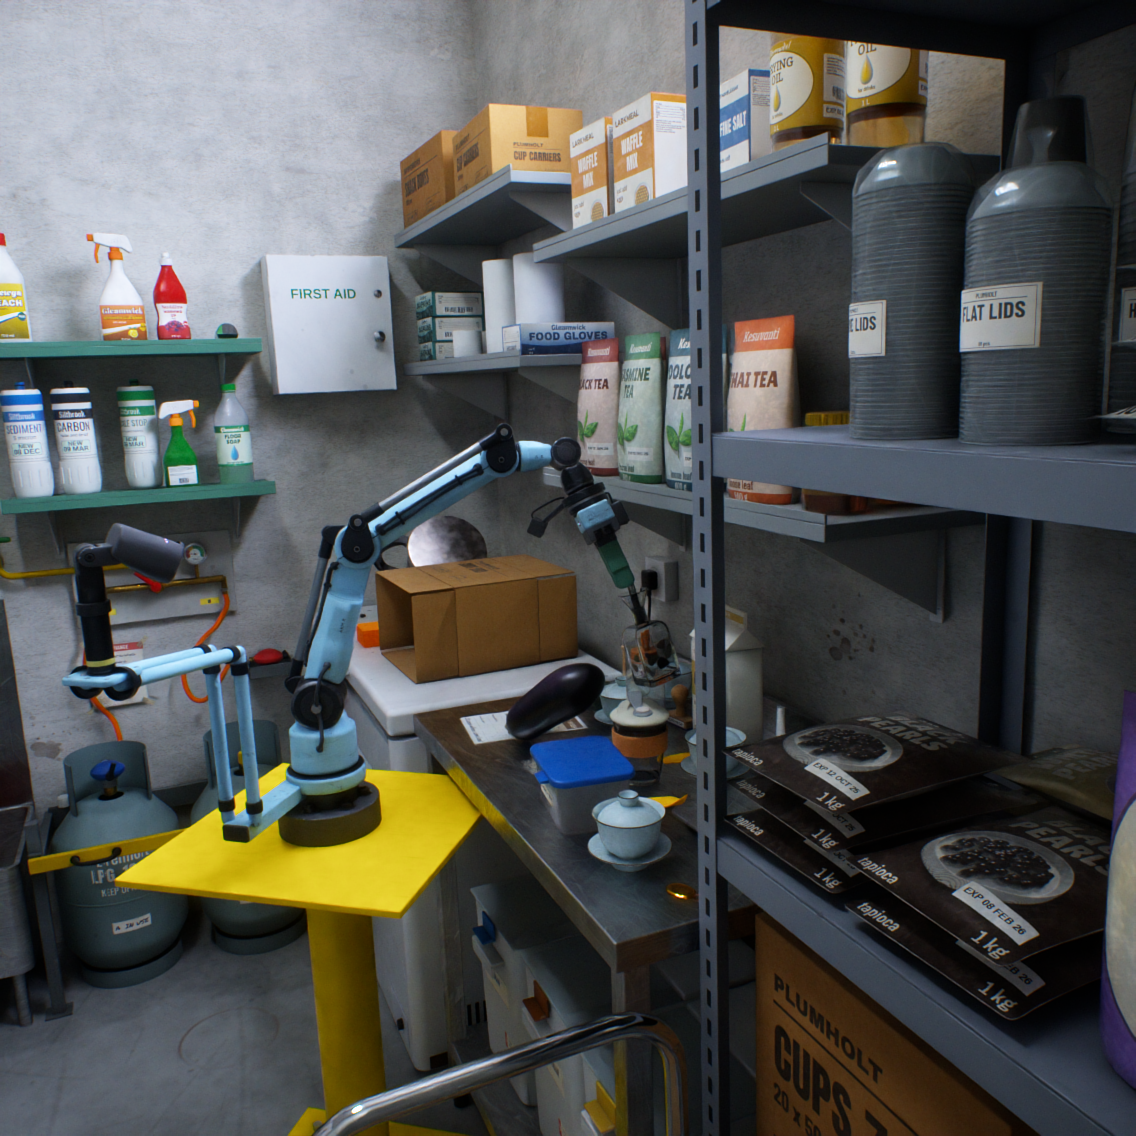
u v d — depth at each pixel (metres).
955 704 1.370
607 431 1.818
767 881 1.000
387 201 2.782
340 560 1.475
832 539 1.162
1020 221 0.694
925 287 0.805
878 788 0.941
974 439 0.751
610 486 1.673
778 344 1.318
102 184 2.499
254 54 2.590
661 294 1.889
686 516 1.997
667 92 1.885
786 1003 1.072
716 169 0.997
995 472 0.675
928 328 0.811
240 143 2.610
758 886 1.017
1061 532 1.180
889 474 0.771
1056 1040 0.739
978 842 0.884
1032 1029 0.753
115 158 2.501
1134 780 0.682
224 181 2.609
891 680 1.486
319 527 2.849
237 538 2.747
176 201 2.571
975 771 0.985
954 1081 0.842
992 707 1.272
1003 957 0.744
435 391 2.921
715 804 1.077
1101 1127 0.657
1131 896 0.673
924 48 1.071
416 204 2.603
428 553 2.453
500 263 2.255
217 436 2.551
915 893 0.836
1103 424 0.931
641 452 1.667
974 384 0.741
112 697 1.085
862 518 1.193
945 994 0.799
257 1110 2.071
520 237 2.649
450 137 2.385
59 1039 2.326
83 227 2.497
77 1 2.417
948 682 1.378
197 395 2.664
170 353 2.411
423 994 2.075
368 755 2.208
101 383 2.568
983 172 1.166
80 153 2.469
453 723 1.865
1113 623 1.129
